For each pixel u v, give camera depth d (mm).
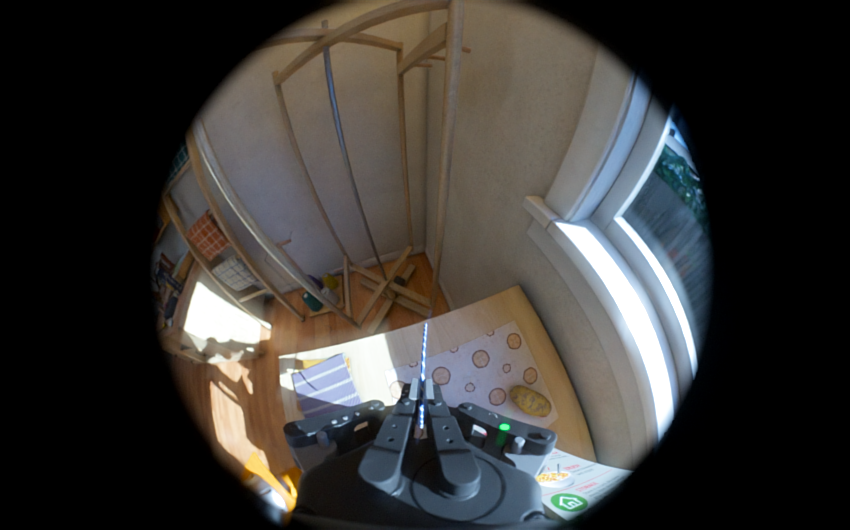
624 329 116
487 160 361
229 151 252
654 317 108
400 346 291
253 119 237
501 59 147
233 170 327
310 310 1024
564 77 87
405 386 110
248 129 253
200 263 346
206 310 370
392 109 504
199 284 344
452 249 805
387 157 694
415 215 1073
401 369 265
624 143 85
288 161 483
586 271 173
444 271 1044
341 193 750
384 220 1013
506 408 221
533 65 110
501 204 377
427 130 625
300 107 329
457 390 246
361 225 973
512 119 229
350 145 573
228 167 298
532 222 288
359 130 533
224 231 383
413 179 850
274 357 799
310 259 1000
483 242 517
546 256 277
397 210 988
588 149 125
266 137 338
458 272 811
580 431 159
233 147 255
